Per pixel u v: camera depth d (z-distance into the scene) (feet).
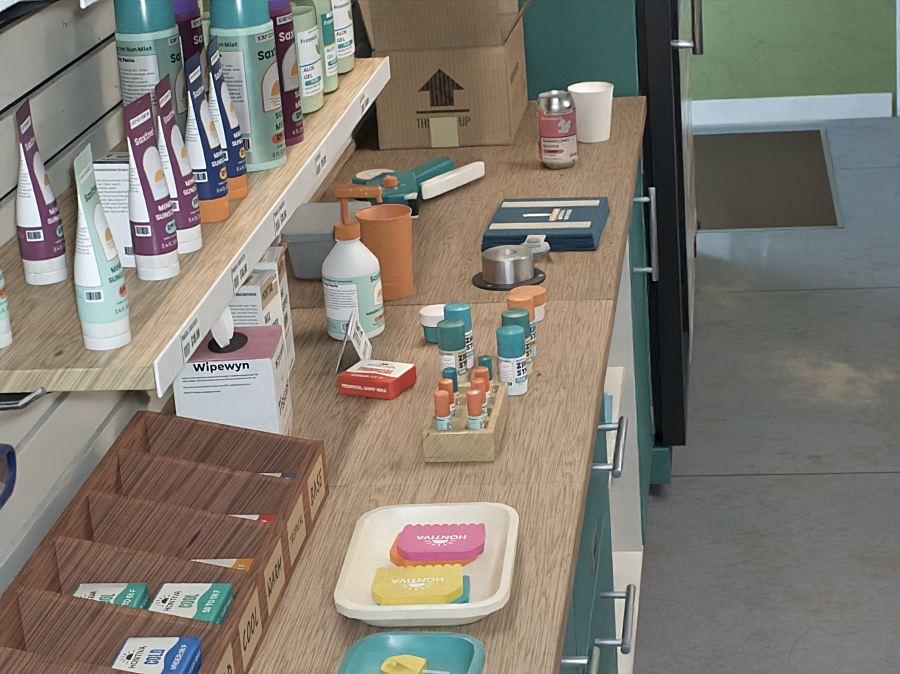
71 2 6.894
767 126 23.179
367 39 12.426
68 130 6.830
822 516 13.154
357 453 7.407
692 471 14.001
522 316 7.960
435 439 7.245
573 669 7.086
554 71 12.739
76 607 5.740
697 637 11.722
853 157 21.611
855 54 23.034
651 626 11.892
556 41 12.673
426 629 6.056
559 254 9.563
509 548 6.318
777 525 13.075
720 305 17.310
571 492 6.934
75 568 6.089
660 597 12.236
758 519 13.183
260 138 6.775
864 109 23.186
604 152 11.337
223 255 5.889
